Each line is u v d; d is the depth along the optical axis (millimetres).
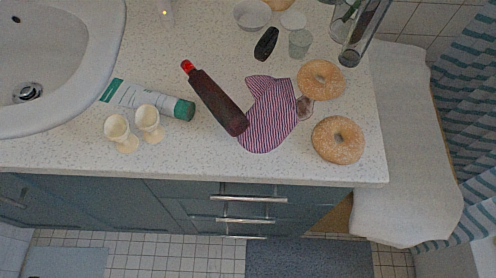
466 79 841
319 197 666
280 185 604
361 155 491
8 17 659
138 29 617
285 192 643
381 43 866
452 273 971
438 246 927
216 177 498
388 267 1228
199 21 632
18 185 665
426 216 708
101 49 574
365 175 495
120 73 568
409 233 711
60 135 510
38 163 487
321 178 491
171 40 607
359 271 1213
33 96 703
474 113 794
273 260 1221
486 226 748
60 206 824
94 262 1183
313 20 643
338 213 948
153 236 1252
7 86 713
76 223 1032
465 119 822
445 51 922
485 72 759
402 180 735
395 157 763
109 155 497
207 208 820
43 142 503
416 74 856
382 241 738
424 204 709
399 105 831
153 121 485
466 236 817
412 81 859
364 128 533
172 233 1141
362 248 1251
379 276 1212
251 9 637
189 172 489
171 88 557
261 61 570
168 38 609
